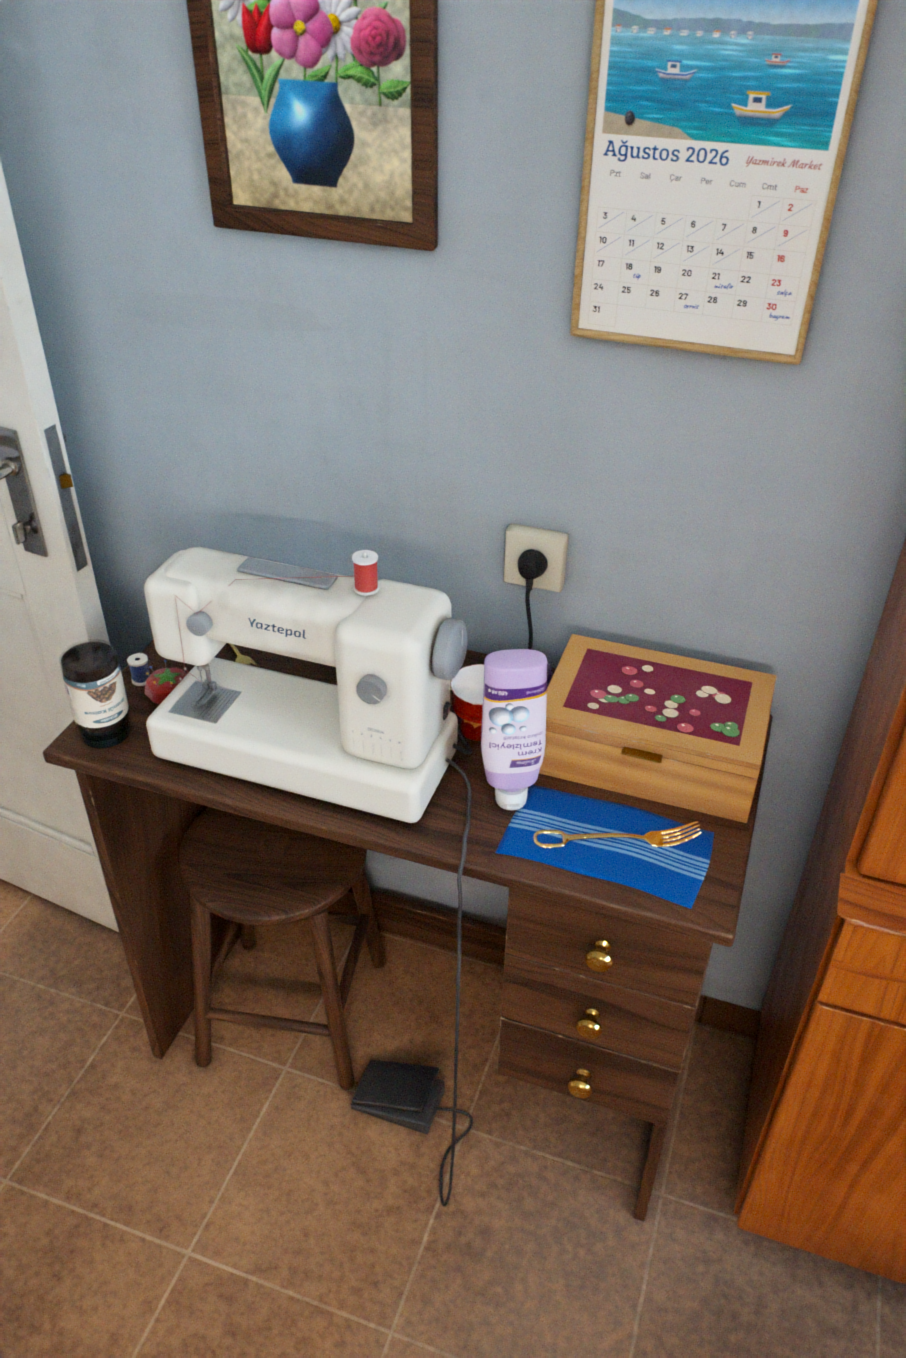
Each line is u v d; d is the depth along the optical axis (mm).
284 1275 1608
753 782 1296
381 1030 1946
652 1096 1446
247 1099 1835
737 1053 1914
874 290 1166
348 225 1304
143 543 1746
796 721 1521
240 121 1285
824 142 1095
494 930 1941
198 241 1403
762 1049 1694
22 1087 1850
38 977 2031
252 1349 1528
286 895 1629
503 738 1271
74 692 1378
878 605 1377
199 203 1371
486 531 1511
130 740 1453
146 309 1489
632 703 1370
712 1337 1546
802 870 1676
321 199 1308
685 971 1279
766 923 1768
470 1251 1638
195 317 1470
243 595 1253
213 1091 1847
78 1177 1725
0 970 2043
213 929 1987
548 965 1362
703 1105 1834
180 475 1638
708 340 1248
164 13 1249
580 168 1195
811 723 1514
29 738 1877
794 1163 1433
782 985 1602
